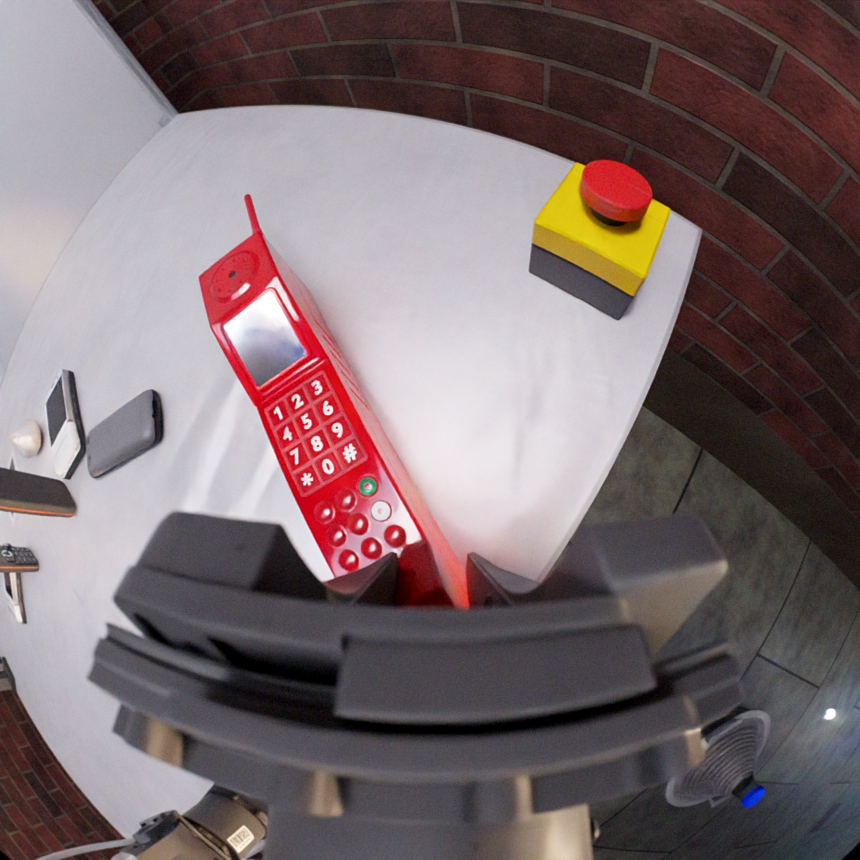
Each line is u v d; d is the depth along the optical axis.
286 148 0.313
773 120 0.142
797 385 0.398
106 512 0.253
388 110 0.465
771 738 0.501
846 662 0.471
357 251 0.259
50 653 0.236
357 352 0.240
